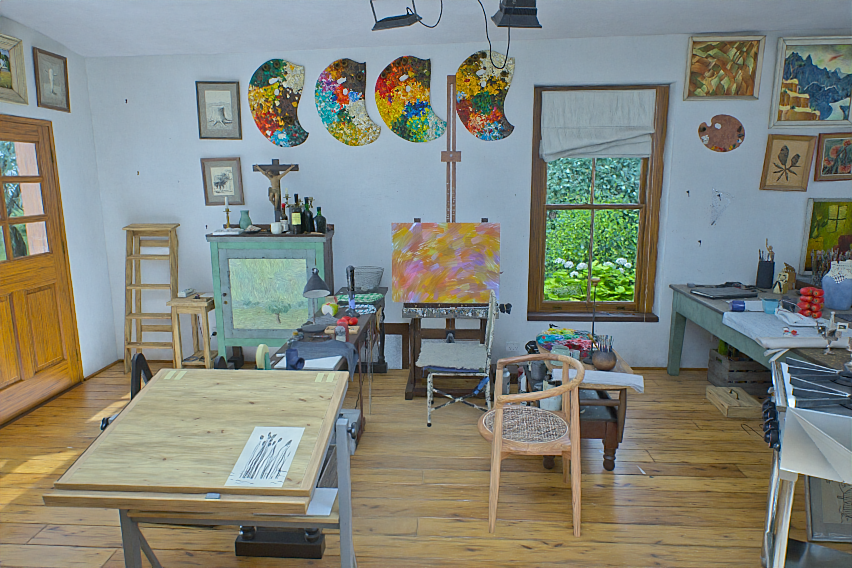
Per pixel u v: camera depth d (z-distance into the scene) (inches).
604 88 179.74
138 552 78.14
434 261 167.69
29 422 152.40
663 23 159.84
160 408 73.88
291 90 180.24
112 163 188.90
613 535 103.21
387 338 192.81
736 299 160.76
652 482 120.87
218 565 95.88
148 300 197.24
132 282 196.39
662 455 132.44
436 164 182.48
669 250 183.00
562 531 104.46
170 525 106.98
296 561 96.75
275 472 62.24
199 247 192.53
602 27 162.84
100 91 184.66
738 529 104.74
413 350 169.45
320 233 173.62
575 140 178.63
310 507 75.76
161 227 185.92
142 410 73.54
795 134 174.13
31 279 160.35
